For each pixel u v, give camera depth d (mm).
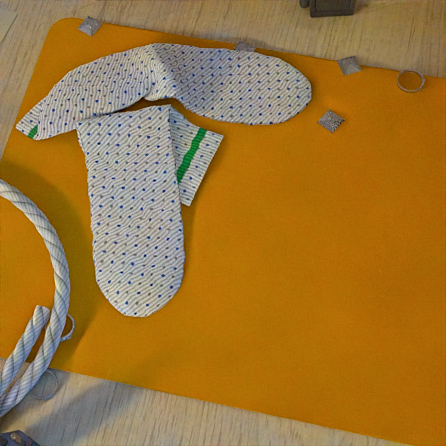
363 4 736
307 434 596
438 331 619
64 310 623
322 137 685
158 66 690
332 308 629
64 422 605
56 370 620
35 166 683
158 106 689
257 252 648
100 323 630
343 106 695
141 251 647
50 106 689
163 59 695
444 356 612
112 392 612
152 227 655
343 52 718
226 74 707
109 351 622
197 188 671
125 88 692
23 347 615
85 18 736
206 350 620
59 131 686
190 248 651
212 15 737
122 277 640
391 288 633
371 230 652
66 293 630
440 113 689
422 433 591
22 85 716
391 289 633
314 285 636
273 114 690
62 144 690
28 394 614
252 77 705
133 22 737
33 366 609
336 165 674
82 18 741
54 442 600
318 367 612
